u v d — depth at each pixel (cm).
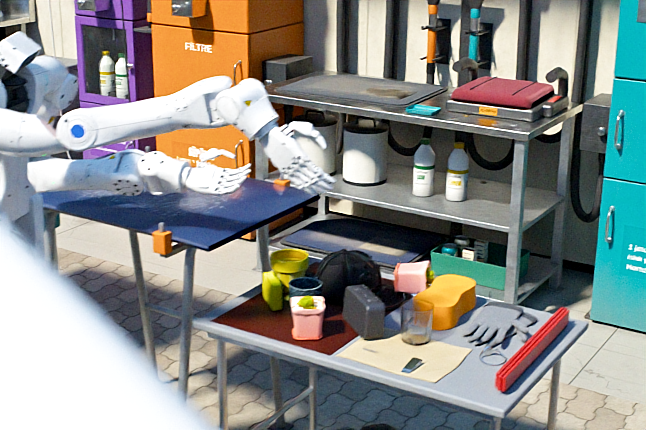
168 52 497.5
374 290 281.5
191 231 275.0
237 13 470.3
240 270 469.1
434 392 235.6
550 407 273.8
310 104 428.5
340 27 485.3
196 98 226.4
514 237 397.8
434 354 252.2
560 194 437.1
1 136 222.6
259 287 290.7
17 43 240.3
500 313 267.9
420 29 475.6
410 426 342.5
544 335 251.9
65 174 272.5
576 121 441.4
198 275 463.1
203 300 437.4
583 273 469.0
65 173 272.5
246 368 380.1
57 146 225.5
